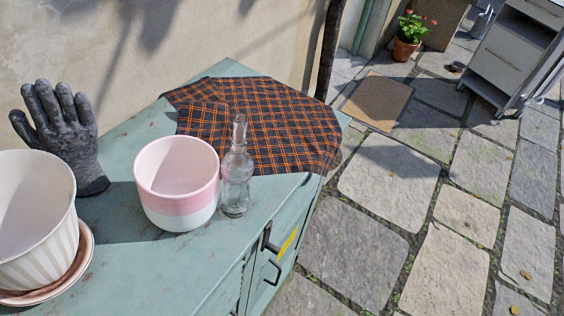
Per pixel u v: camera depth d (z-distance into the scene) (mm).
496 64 2538
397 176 2118
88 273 564
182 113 826
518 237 1931
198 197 562
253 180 744
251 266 804
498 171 2280
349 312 1520
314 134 867
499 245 1876
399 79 2870
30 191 539
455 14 3067
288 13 1287
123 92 784
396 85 2787
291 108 923
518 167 2338
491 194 2128
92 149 598
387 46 3232
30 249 404
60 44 602
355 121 2416
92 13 625
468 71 2796
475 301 1634
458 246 1834
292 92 970
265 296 1271
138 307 541
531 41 2301
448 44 3247
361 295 1580
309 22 1493
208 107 843
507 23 2454
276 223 828
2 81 546
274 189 736
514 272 1772
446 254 1790
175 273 586
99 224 625
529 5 2236
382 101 2610
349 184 2020
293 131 864
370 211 1911
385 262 1710
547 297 1699
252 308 1176
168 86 908
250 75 1000
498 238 1908
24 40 546
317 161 810
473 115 2676
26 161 506
